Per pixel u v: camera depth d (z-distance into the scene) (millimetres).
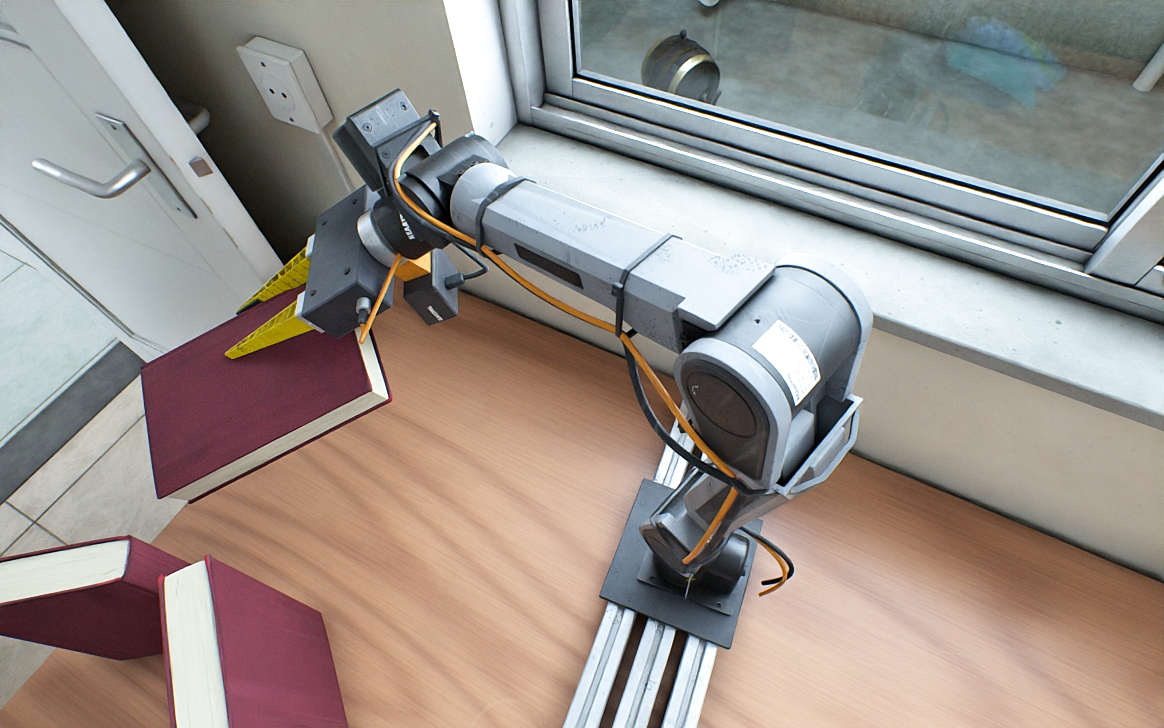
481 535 721
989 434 636
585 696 598
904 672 629
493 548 712
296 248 1129
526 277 830
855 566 687
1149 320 541
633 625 662
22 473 1624
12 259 2049
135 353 1822
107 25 570
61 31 562
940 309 554
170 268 1012
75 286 1408
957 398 618
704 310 298
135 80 608
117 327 1545
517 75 668
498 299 914
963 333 539
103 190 671
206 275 958
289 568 708
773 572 687
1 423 1709
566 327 880
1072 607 657
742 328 287
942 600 665
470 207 416
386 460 777
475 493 749
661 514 516
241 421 570
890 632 650
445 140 690
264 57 677
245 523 738
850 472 747
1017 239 572
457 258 878
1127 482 596
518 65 657
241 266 825
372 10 592
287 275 597
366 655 655
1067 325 540
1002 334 537
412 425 802
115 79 592
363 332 492
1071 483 634
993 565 683
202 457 567
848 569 686
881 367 636
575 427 792
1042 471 641
